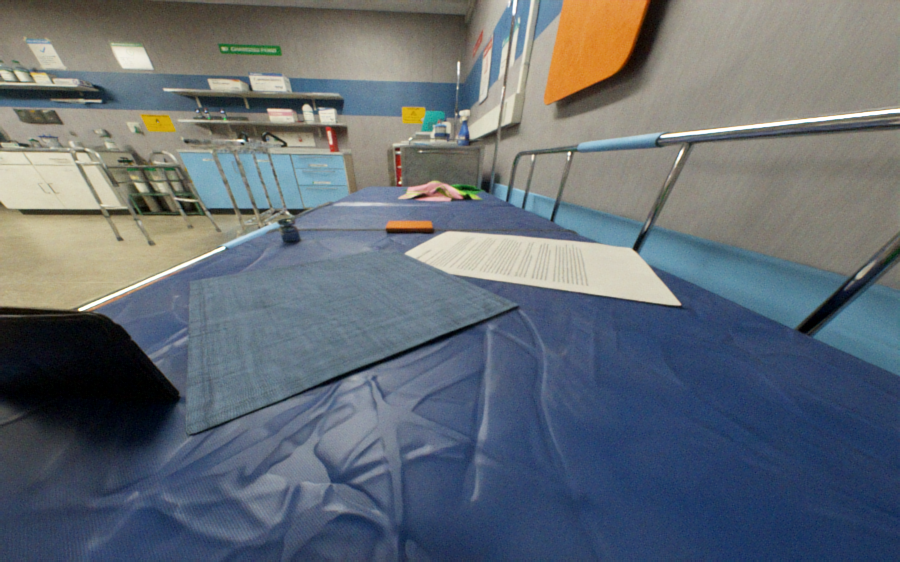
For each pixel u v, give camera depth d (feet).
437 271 0.993
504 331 0.658
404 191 3.810
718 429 0.419
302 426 0.413
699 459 0.377
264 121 9.967
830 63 1.122
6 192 10.042
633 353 0.588
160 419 0.421
